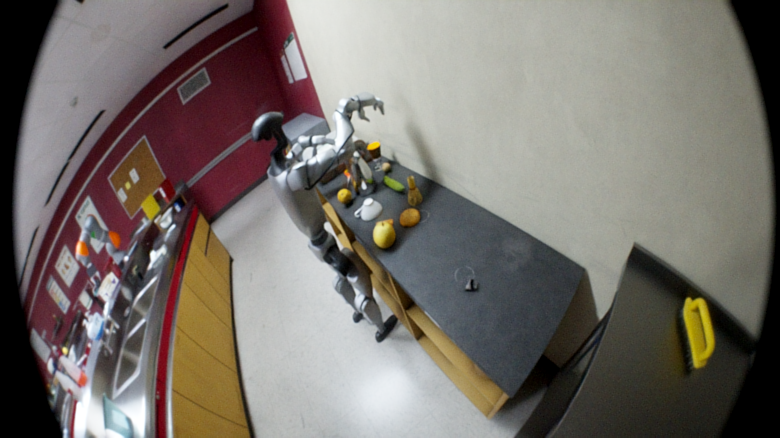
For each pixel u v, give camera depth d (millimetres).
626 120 308
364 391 1201
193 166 3110
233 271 2380
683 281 236
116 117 1744
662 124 229
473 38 554
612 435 180
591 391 261
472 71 625
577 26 306
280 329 1661
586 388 271
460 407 1003
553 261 627
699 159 162
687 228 223
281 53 2392
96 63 573
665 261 298
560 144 499
